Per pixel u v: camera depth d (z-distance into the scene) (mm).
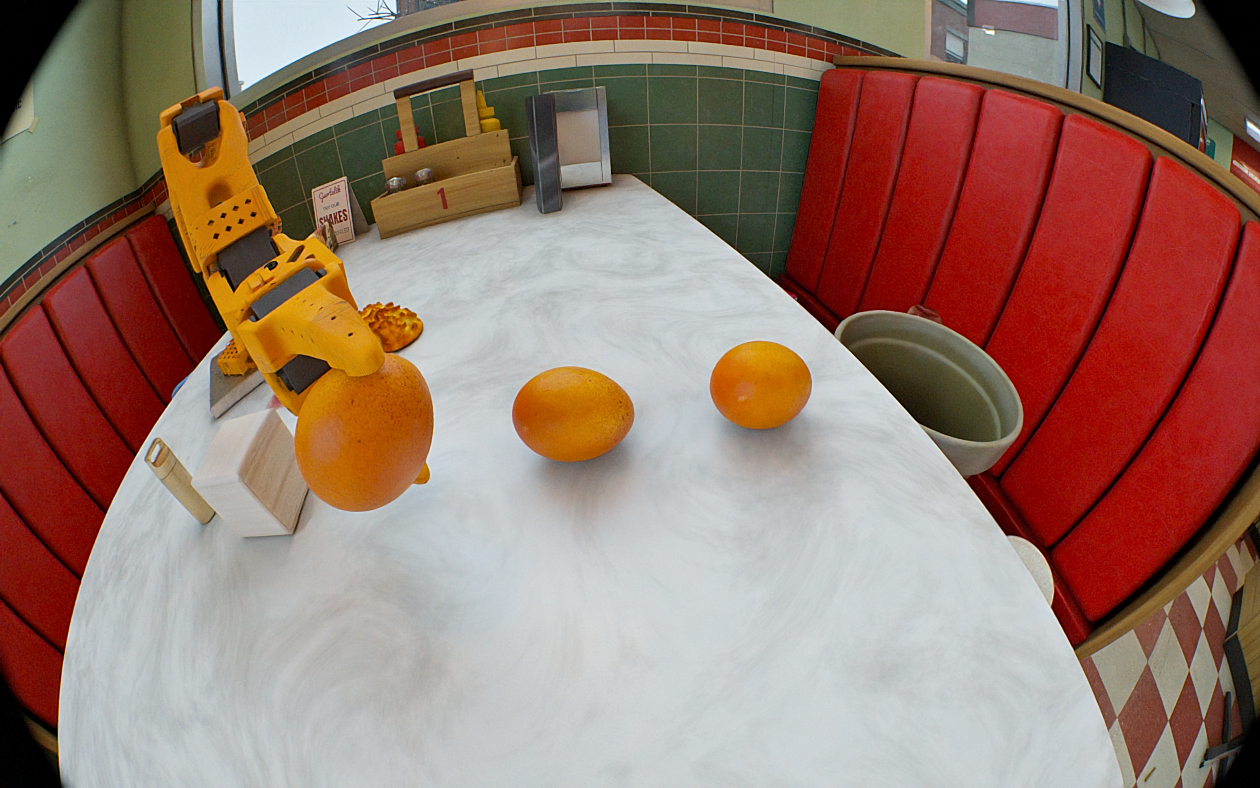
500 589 141
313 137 511
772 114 726
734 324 278
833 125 670
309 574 138
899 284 620
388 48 454
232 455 127
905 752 82
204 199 110
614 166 750
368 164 597
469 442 201
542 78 593
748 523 161
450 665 117
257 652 102
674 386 229
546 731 101
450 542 157
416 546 154
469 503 172
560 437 163
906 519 154
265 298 104
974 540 139
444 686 110
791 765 88
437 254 440
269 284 108
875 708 97
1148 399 201
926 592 126
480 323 296
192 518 149
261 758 66
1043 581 298
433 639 124
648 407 217
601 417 166
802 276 912
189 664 82
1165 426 176
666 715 106
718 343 260
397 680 109
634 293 318
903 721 91
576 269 362
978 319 467
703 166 788
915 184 523
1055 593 322
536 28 518
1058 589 319
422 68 509
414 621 128
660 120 702
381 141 577
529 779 88
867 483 171
